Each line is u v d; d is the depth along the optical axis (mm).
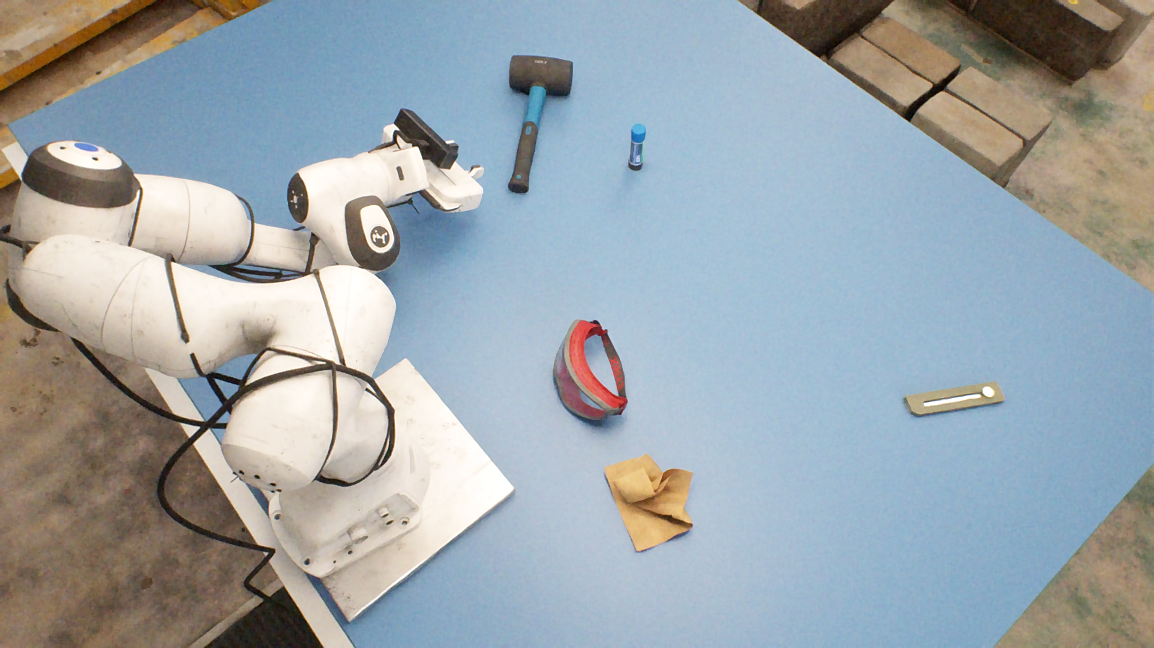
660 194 1434
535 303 1317
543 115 1528
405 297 1321
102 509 2017
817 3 1726
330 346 821
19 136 1488
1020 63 2846
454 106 1538
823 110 1540
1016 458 1189
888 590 1092
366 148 1482
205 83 1561
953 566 1109
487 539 1122
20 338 2258
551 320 1301
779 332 1293
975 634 1065
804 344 1283
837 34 1906
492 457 1182
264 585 1927
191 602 1906
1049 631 1891
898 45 1852
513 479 1166
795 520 1139
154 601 1907
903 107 1762
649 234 1389
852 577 1100
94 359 903
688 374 1254
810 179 1454
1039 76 2814
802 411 1224
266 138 1492
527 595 1084
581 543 1120
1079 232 2476
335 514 1031
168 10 2947
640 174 1457
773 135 1507
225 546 1973
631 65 1598
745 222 1404
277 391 789
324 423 802
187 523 946
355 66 1589
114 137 1489
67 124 1504
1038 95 2768
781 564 1108
